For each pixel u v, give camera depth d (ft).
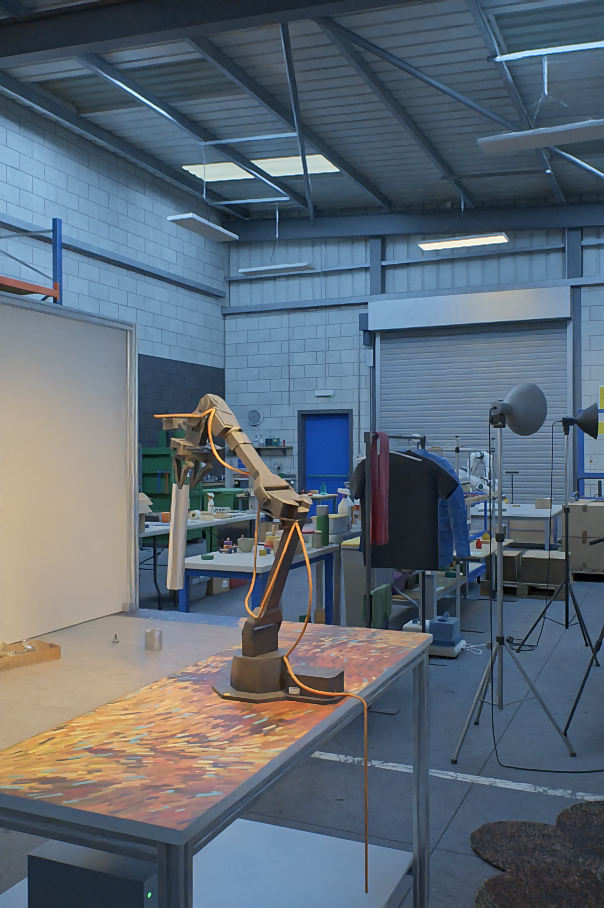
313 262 48.235
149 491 40.555
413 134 33.241
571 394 41.558
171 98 33.171
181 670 6.676
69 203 37.070
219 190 45.221
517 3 24.097
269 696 5.852
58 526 8.238
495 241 37.725
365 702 5.826
